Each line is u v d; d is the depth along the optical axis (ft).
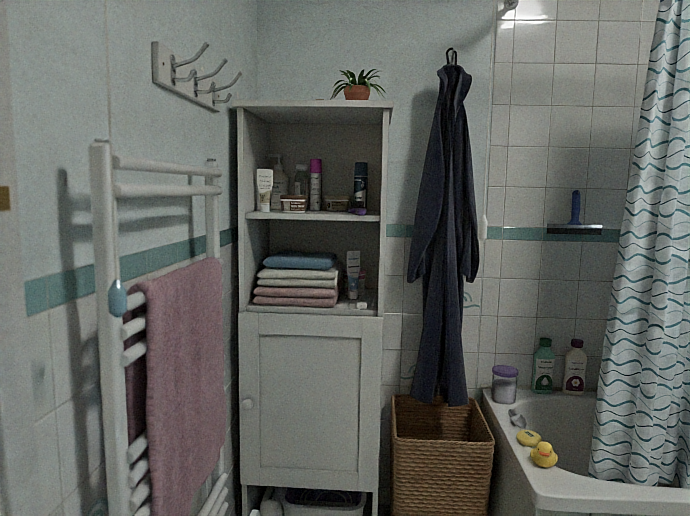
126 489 2.506
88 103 2.520
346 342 4.981
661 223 4.025
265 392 5.107
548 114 5.799
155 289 2.637
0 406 1.931
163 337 2.744
